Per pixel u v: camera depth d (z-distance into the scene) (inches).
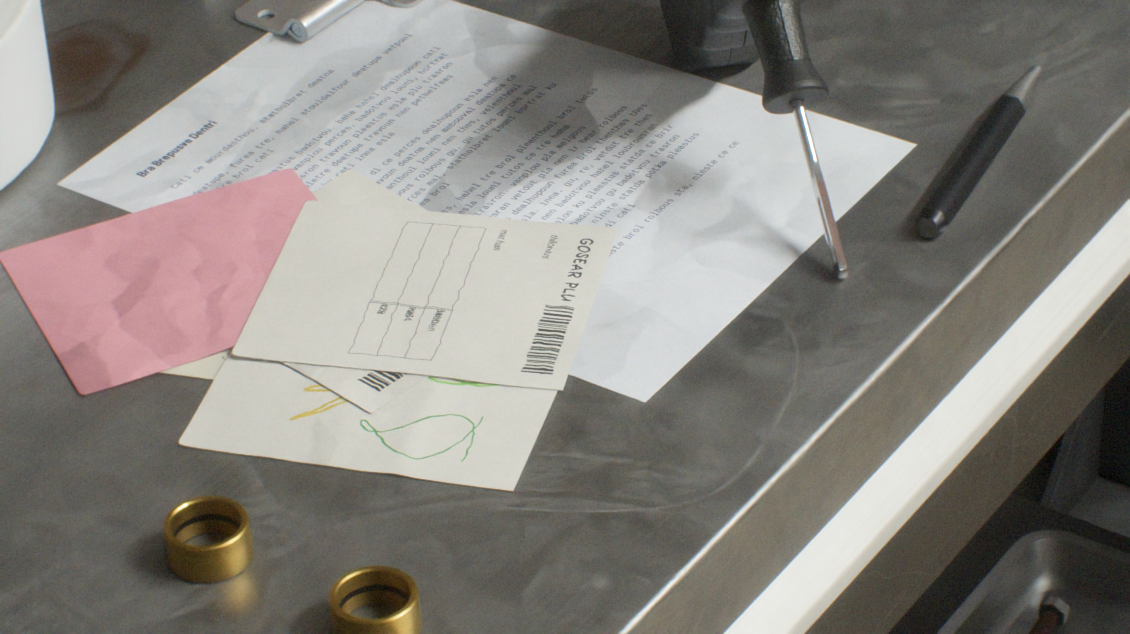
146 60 45.60
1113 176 43.57
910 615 77.96
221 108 44.43
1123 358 48.55
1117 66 44.39
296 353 39.53
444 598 35.81
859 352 39.22
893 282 40.39
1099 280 44.11
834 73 44.52
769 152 42.92
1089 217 43.27
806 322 39.77
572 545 36.47
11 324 40.45
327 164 43.14
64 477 37.85
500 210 42.06
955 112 43.57
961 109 43.63
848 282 40.43
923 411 40.39
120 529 37.02
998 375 42.28
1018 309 42.07
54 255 41.64
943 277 40.43
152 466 37.96
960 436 41.45
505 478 37.47
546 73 44.80
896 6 45.94
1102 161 43.05
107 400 39.06
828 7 45.99
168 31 46.24
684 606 36.25
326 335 39.80
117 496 37.52
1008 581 77.49
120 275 41.18
